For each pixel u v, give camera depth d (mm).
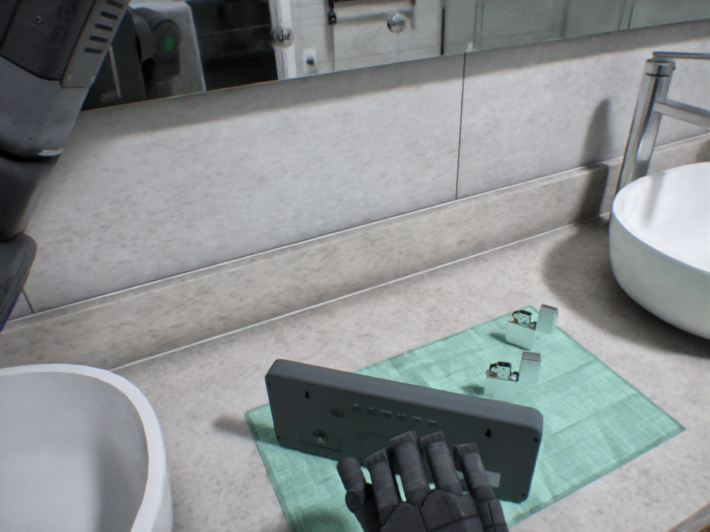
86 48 285
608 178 957
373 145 733
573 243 919
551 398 629
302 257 744
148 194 628
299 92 651
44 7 261
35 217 585
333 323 761
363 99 693
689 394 627
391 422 507
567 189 922
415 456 369
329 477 549
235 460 572
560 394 633
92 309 643
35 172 292
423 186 806
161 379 678
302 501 528
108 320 659
